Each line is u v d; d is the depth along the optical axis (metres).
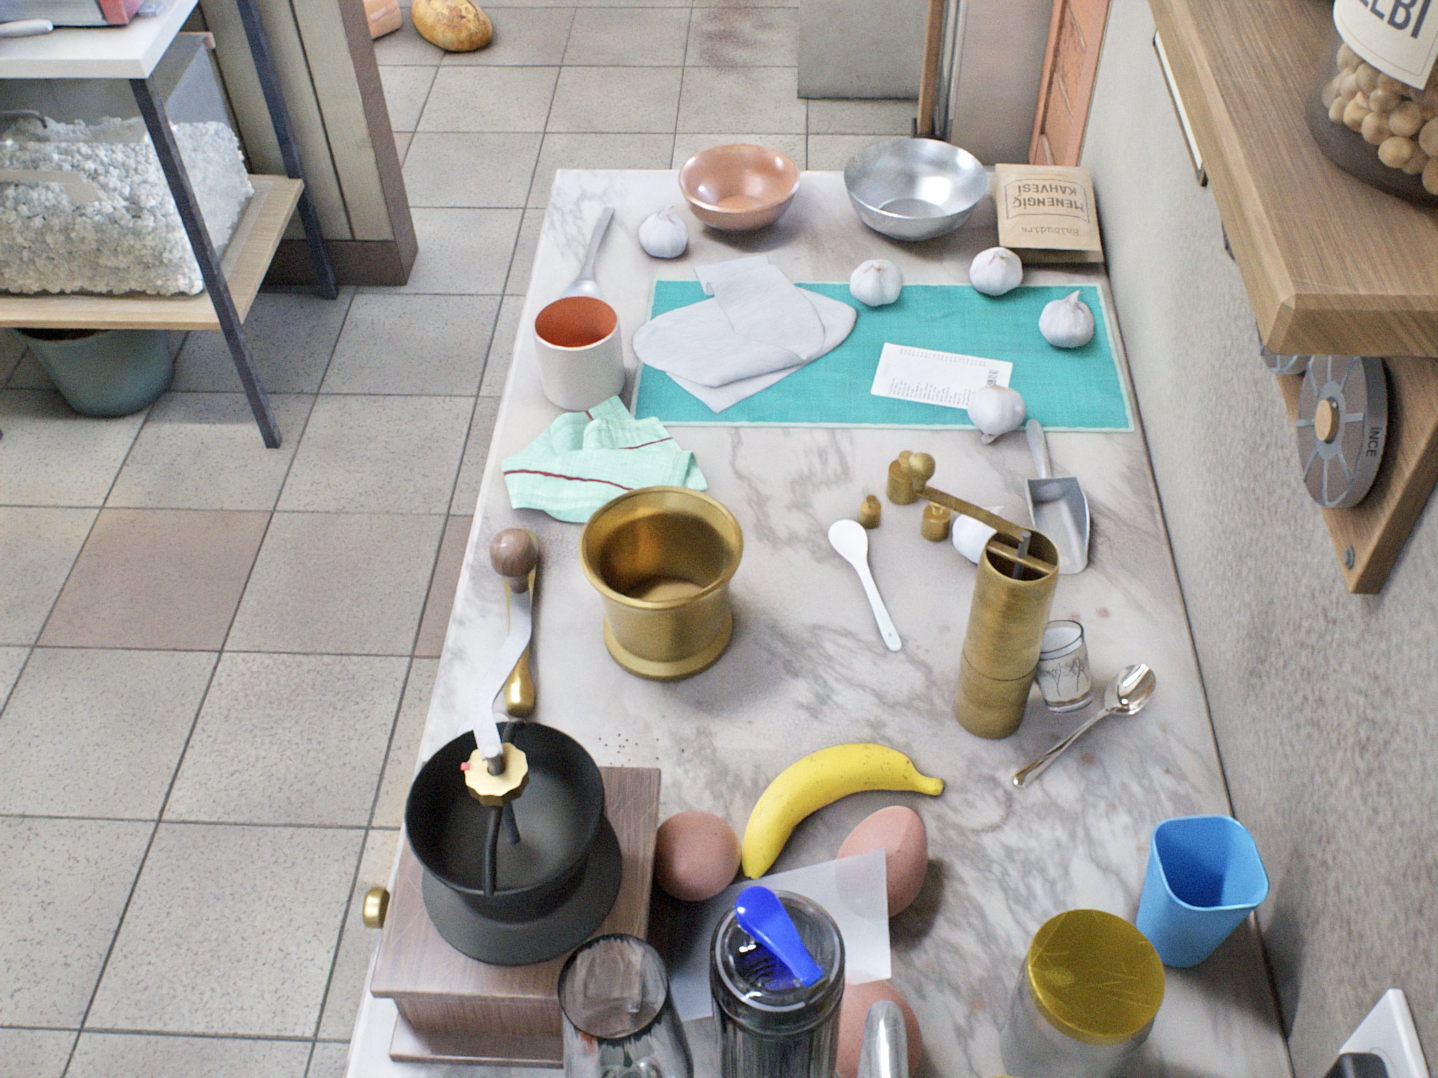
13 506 2.340
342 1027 1.702
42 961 1.771
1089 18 2.436
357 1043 0.873
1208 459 1.054
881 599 1.110
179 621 2.152
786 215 1.476
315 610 2.161
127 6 1.871
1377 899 0.739
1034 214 1.396
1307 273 0.380
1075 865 0.944
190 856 1.869
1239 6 0.484
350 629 2.133
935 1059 0.856
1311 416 0.757
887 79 3.121
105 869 1.859
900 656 1.070
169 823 1.905
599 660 1.075
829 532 1.149
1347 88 0.405
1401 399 0.688
